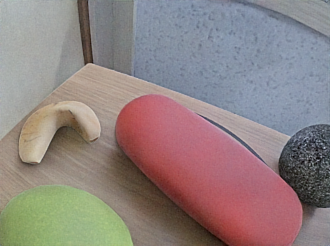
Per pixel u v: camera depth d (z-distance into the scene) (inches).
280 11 7.74
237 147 4.79
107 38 12.64
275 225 3.49
